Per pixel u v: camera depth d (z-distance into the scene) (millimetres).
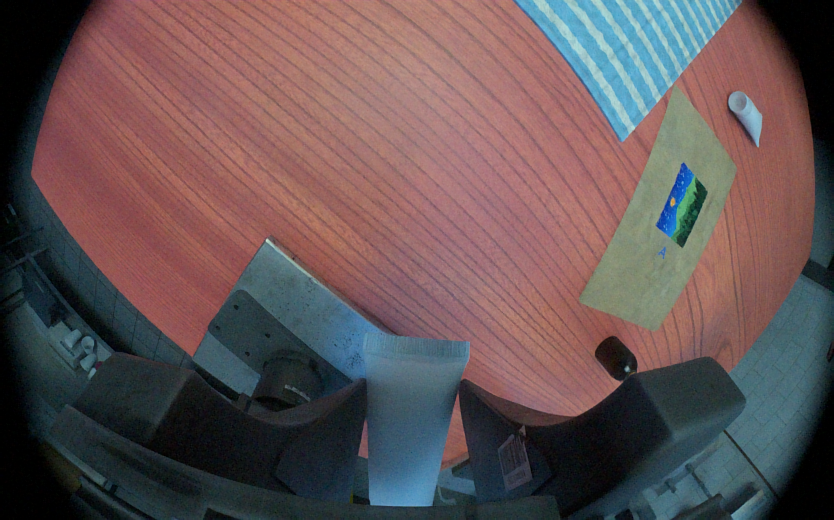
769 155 225
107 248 209
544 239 252
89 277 1058
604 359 300
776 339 820
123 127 165
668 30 164
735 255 292
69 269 1011
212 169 199
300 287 237
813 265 636
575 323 297
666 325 324
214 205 211
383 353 130
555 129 212
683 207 249
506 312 280
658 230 258
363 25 168
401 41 176
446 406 121
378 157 212
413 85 192
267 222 223
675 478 905
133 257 218
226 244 227
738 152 224
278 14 154
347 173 215
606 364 295
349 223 231
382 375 122
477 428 95
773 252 307
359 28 169
